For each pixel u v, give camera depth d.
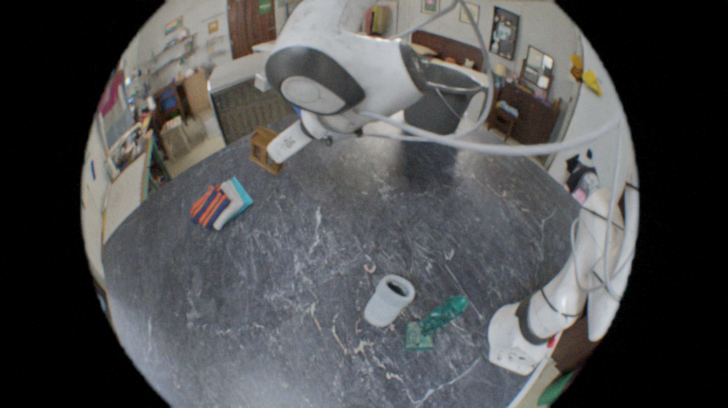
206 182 0.705
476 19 2.205
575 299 0.206
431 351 0.392
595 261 0.160
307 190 0.682
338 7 0.196
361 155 0.792
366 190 0.685
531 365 0.308
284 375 0.350
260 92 1.629
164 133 1.920
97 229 0.547
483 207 0.649
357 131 0.317
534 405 0.552
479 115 1.618
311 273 0.513
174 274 0.469
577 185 0.938
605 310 0.090
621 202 0.638
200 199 0.644
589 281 0.167
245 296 0.462
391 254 0.550
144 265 0.463
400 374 0.362
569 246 0.535
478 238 0.577
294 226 0.598
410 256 0.546
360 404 0.316
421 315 0.449
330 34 0.181
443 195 0.678
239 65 1.525
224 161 0.779
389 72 0.206
